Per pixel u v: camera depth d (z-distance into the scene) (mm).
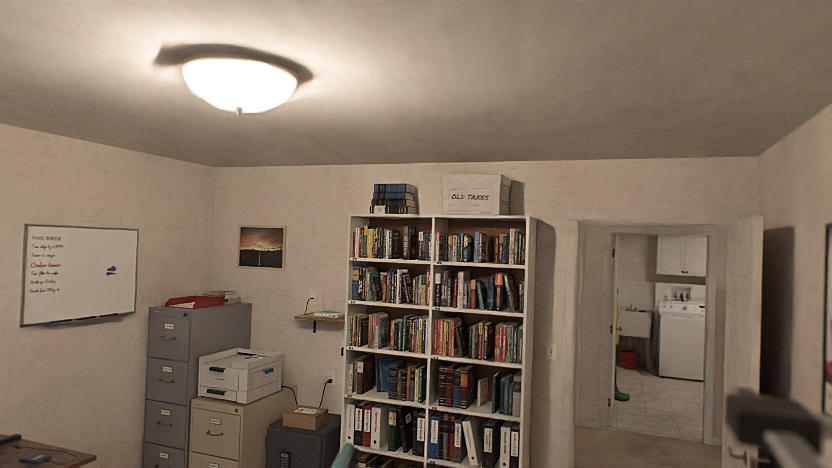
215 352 4117
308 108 2484
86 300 3589
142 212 4000
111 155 3748
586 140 2996
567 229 3662
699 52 1629
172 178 4255
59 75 2095
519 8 1371
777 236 2829
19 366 3213
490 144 3209
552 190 3717
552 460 3669
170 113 2682
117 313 3807
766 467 2917
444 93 2163
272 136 3192
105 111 2686
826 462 2071
